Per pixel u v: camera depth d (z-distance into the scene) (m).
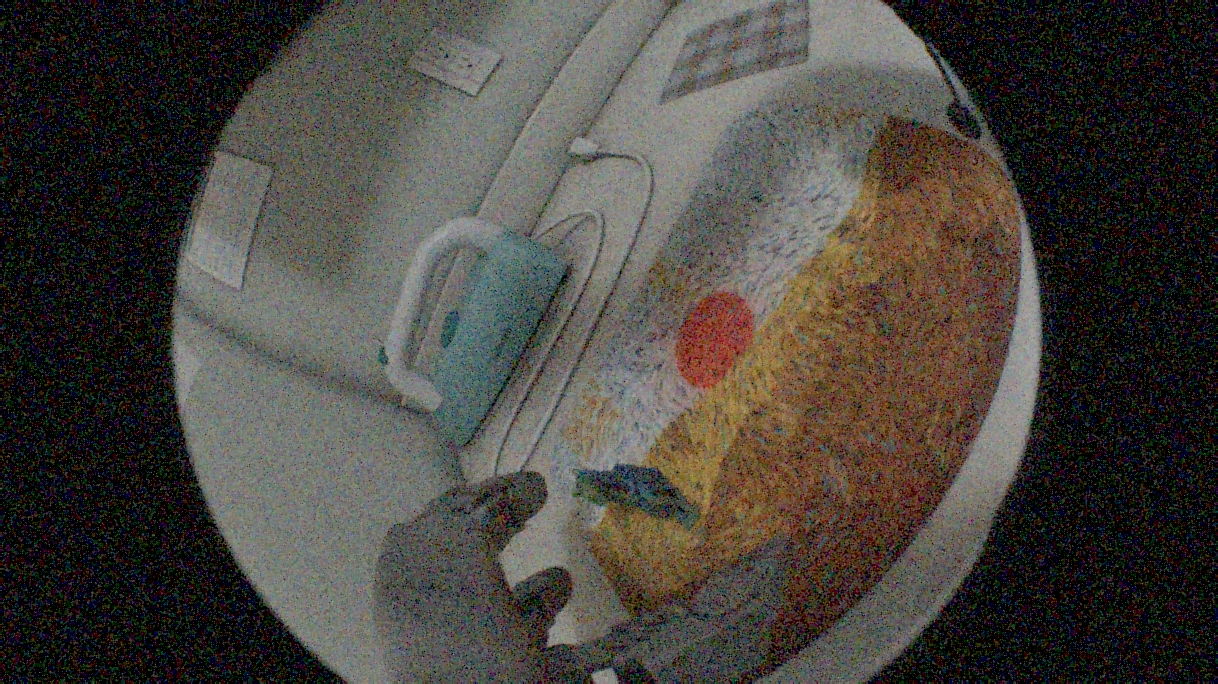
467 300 0.403
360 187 0.421
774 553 0.101
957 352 0.112
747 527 0.171
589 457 0.285
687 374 0.238
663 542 0.207
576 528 0.274
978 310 0.105
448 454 0.513
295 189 0.372
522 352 0.419
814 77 0.214
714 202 0.264
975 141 0.100
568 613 0.247
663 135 0.350
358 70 0.344
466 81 0.421
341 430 0.416
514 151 0.480
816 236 0.190
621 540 0.233
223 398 0.280
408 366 0.407
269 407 0.347
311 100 0.326
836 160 0.188
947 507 0.095
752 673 0.125
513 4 0.393
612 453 0.267
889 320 0.146
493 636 0.058
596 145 0.434
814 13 0.218
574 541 0.271
